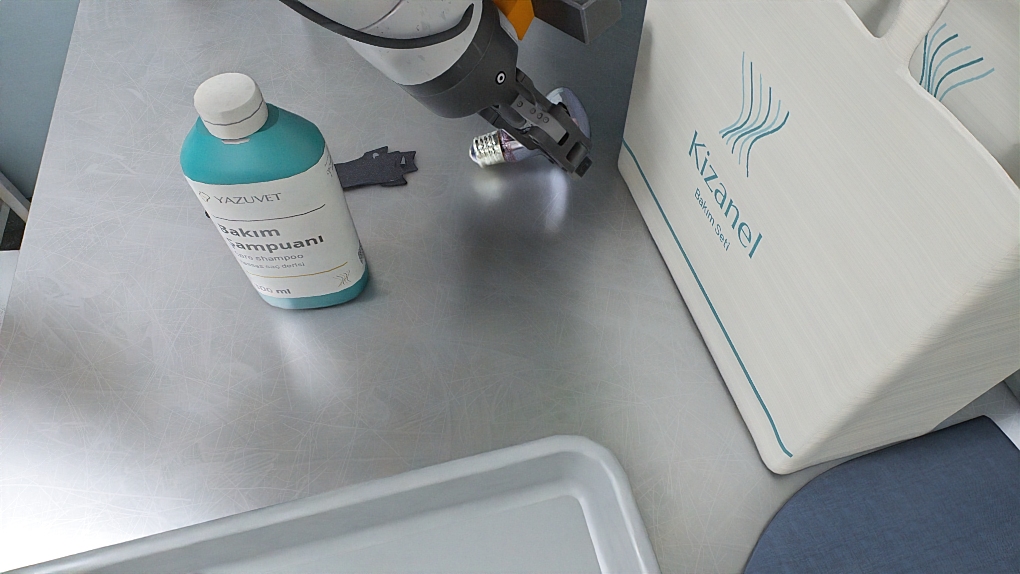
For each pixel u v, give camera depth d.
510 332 0.439
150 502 0.379
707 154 0.369
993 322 0.247
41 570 0.317
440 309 0.450
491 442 0.396
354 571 0.354
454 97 0.380
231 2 0.658
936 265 0.223
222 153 0.332
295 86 0.584
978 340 0.262
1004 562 0.345
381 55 0.343
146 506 0.378
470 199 0.506
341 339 0.438
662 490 0.378
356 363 0.428
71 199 0.512
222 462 0.392
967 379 0.311
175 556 0.330
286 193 0.352
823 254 0.285
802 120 0.278
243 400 0.414
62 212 0.505
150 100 0.577
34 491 0.384
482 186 0.513
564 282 0.461
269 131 0.331
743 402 0.394
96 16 0.649
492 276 0.465
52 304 0.457
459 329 0.441
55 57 1.296
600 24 0.375
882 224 0.245
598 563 0.355
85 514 0.376
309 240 0.388
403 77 0.362
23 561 0.362
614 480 0.337
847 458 0.387
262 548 0.349
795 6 0.266
